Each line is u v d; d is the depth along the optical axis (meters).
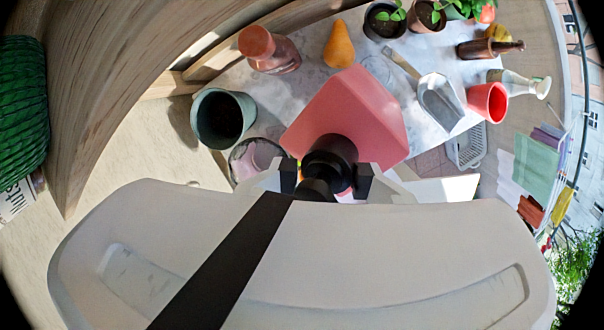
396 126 0.122
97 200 0.174
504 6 0.313
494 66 0.301
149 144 0.324
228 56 0.366
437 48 0.330
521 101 0.495
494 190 0.946
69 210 0.071
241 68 0.408
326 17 0.382
